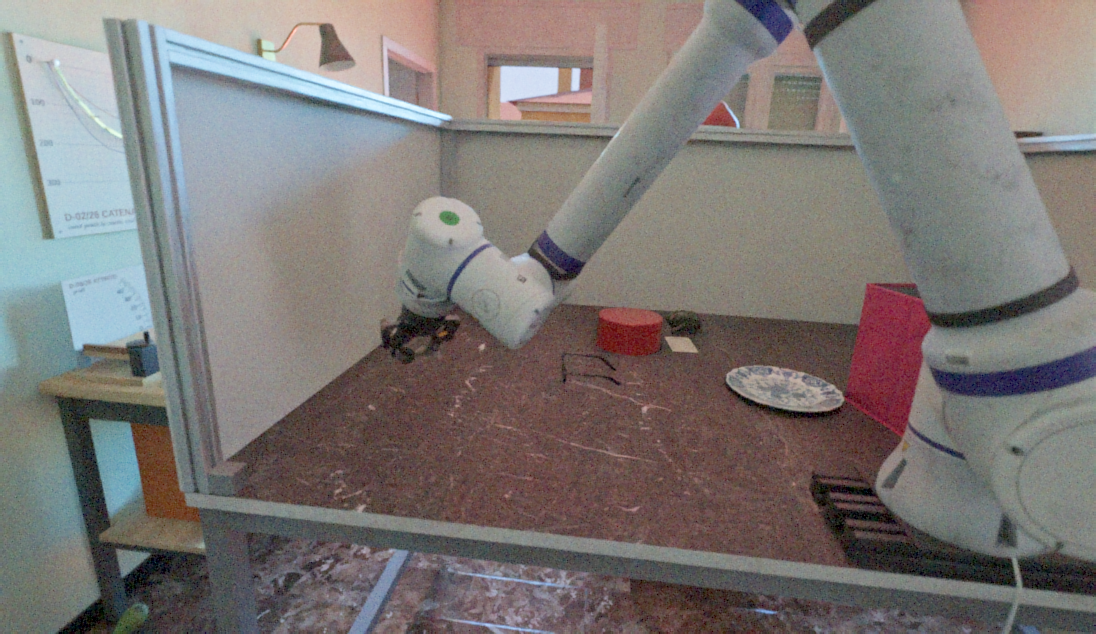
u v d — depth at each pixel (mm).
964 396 528
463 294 730
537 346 1514
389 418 1056
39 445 1429
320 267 1136
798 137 1733
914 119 482
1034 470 486
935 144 479
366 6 3036
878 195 549
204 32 1885
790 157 1780
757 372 1354
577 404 1157
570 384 1261
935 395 686
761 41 648
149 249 701
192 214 779
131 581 1736
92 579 1611
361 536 797
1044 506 490
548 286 795
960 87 466
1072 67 2621
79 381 1414
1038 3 2869
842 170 1773
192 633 1607
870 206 1792
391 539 792
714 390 1265
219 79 812
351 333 1297
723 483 887
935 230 502
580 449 973
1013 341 484
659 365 1411
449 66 4307
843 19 489
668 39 4066
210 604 1713
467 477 871
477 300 722
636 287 1955
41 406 1427
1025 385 481
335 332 1219
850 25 489
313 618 1679
